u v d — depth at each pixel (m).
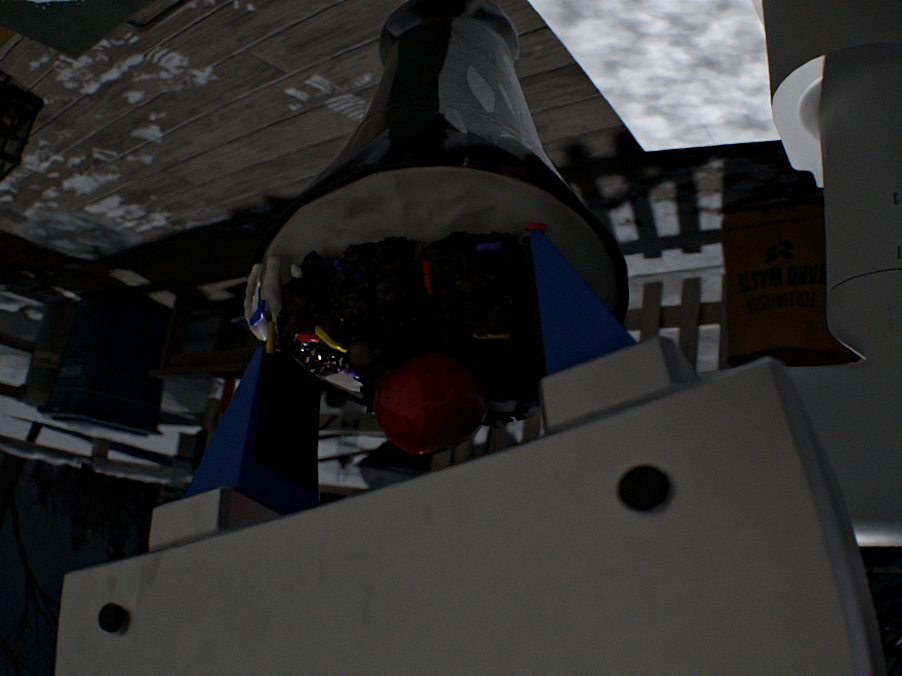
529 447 0.109
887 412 0.274
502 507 0.105
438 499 0.111
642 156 2.068
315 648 0.106
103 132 2.255
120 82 1.950
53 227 3.175
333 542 0.116
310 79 1.881
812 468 0.087
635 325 2.819
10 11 0.704
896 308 0.284
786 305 2.080
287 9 1.601
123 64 1.858
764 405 0.094
